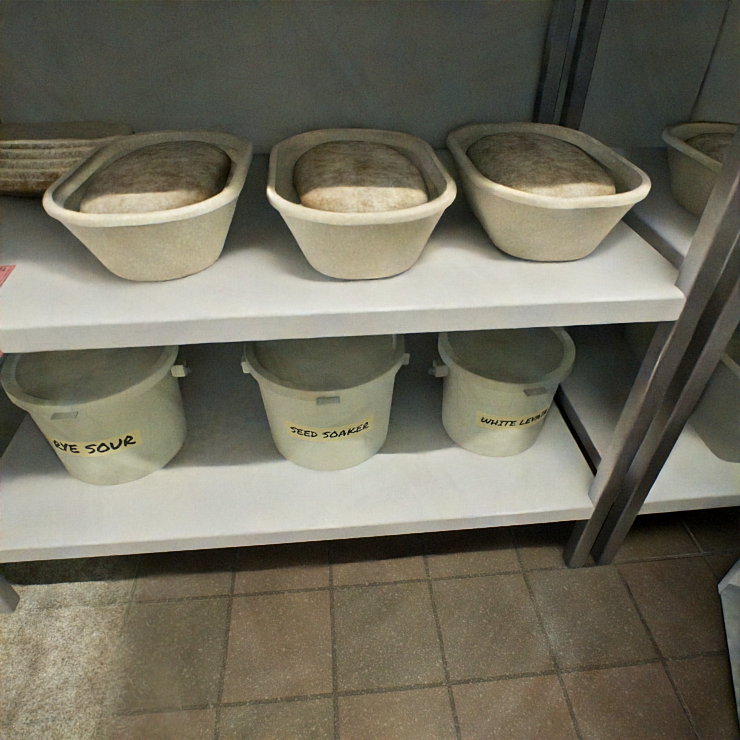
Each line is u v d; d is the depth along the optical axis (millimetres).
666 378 593
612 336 1064
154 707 682
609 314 531
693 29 834
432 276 552
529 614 783
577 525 795
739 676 694
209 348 1023
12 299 513
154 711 678
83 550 695
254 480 773
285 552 861
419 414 884
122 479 757
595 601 798
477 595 806
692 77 880
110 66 794
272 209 688
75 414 639
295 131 879
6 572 827
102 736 655
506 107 885
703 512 925
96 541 691
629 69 864
